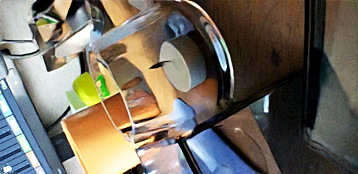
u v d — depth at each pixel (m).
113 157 0.350
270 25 0.171
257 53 0.191
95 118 0.355
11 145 0.563
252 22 0.183
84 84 0.556
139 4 0.281
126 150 0.356
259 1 0.171
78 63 0.738
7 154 0.567
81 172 0.915
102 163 0.346
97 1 0.414
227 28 0.205
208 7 0.213
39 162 0.614
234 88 0.228
